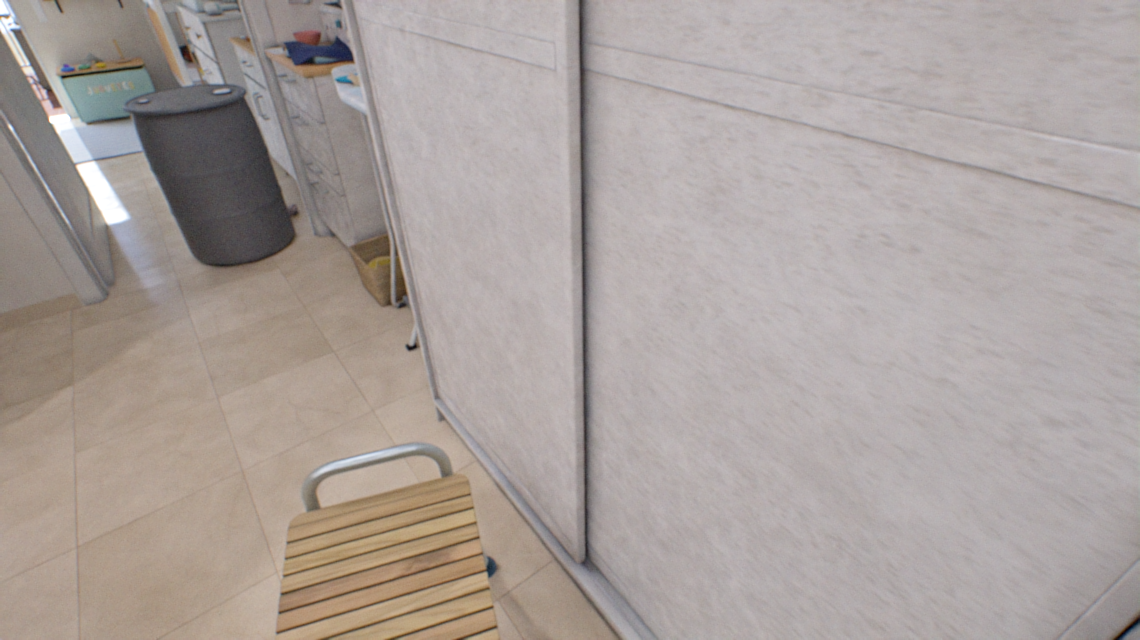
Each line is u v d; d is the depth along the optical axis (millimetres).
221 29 3370
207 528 1484
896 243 448
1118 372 363
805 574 689
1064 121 339
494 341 1171
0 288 2200
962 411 455
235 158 2419
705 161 575
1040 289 381
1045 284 377
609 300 815
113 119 4831
